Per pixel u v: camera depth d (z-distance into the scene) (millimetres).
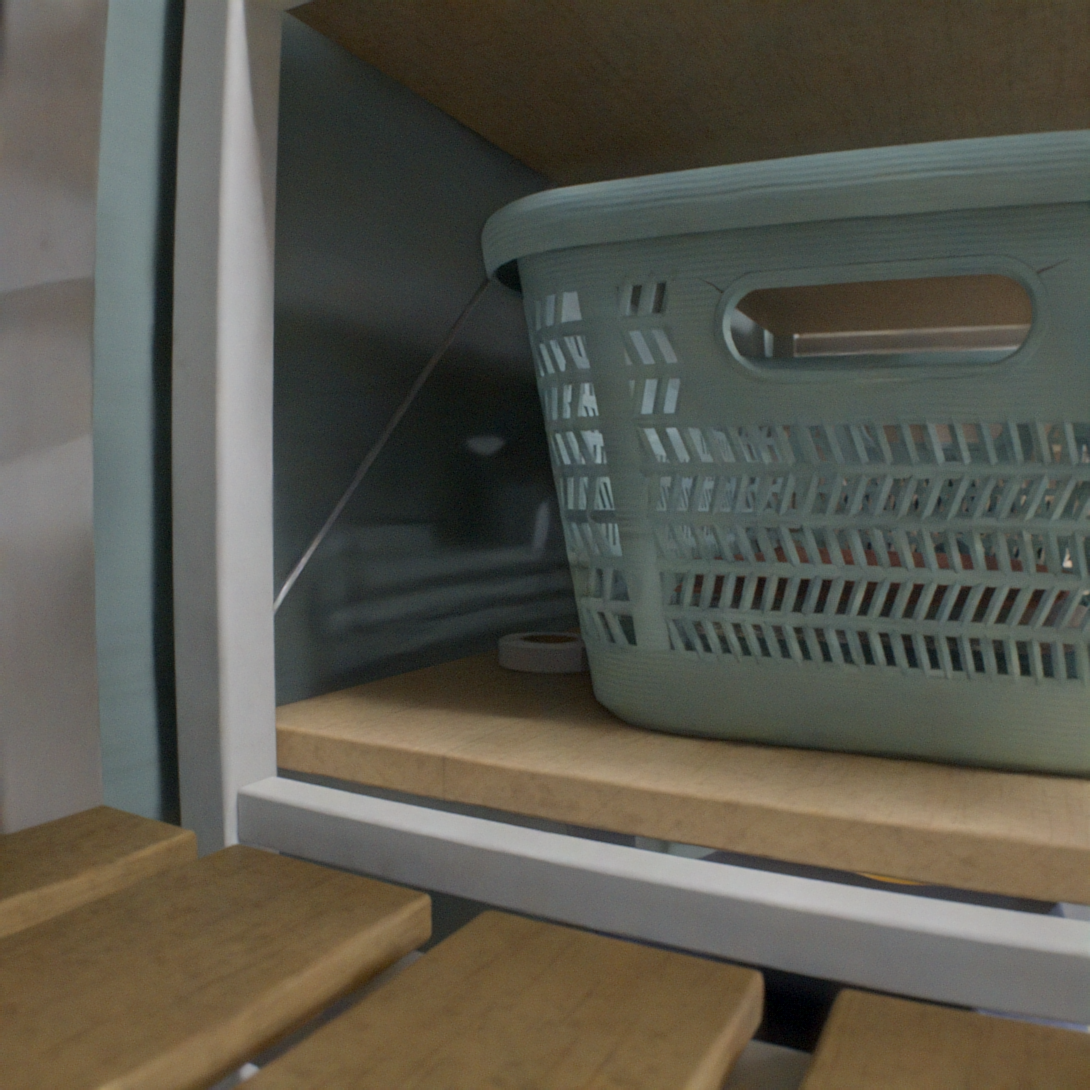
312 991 169
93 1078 130
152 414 347
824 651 348
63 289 239
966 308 932
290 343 412
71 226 239
